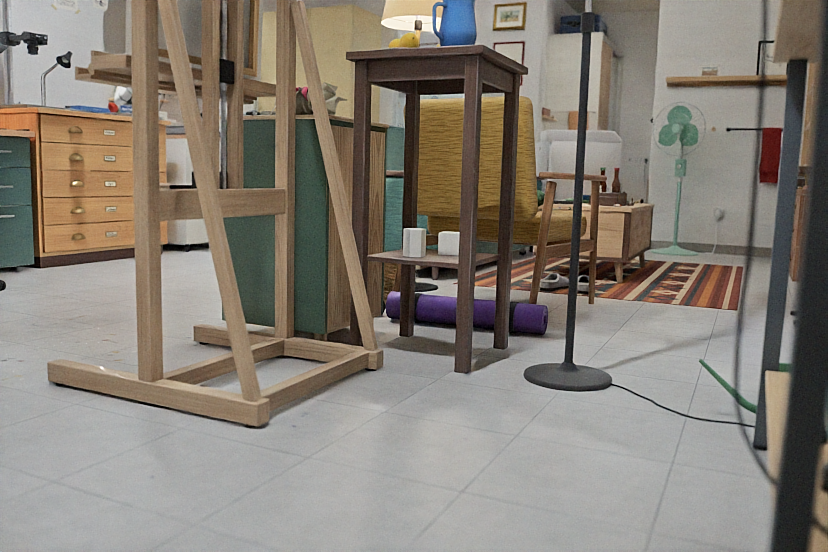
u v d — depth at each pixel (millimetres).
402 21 3675
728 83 5829
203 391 1666
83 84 4974
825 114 634
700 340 2642
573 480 1374
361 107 2151
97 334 2466
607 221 4026
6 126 3983
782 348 2543
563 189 5959
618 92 9364
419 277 4095
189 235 5006
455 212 2973
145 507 1210
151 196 1670
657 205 6189
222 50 1879
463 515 1219
